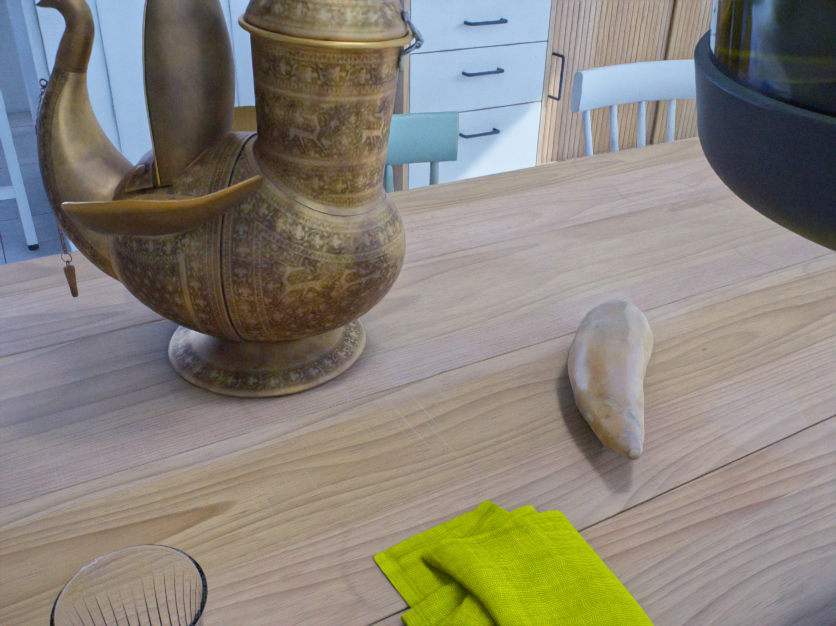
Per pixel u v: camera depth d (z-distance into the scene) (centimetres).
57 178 54.7
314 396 56.6
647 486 48.8
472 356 61.6
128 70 230.6
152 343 62.5
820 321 67.2
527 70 247.2
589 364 53.0
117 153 57.9
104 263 56.6
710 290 72.0
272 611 40.1
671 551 44.1
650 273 74.8
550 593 38.9
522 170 99.9
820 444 52.6
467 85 238.8
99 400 55.7
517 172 99.2
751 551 44.1
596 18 254.9
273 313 53.1
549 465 50.4
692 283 73.1
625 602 38.3
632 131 286.2
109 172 56.1
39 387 57.0
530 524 43.8
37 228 264.2
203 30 49.3
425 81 231.0
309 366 58.1
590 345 54.1
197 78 49.8
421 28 222.5
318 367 58.3
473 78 238.7
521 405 56.0
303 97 47.6
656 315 67.7
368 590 41.4
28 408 54.8
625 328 55.3
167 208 45.3
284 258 51.0
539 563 40.6
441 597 40.0
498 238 81.3
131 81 232.4
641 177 98.4
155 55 48.2
